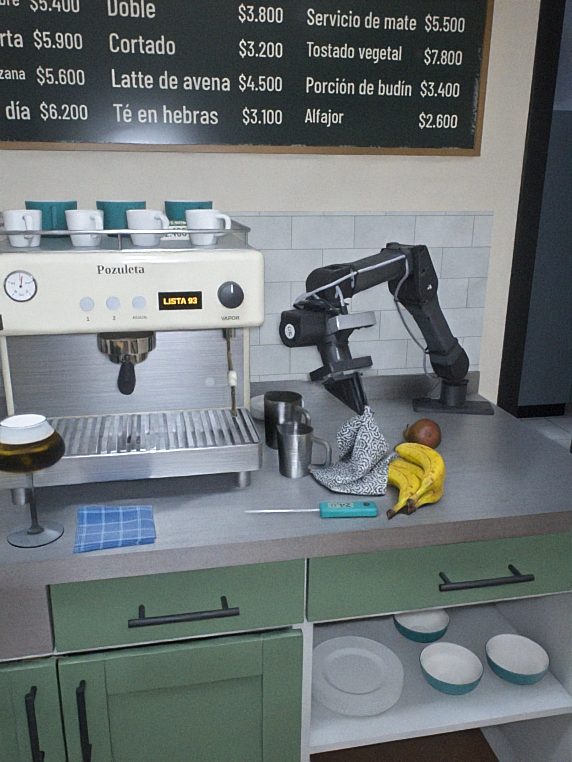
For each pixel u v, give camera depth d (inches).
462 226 62.95
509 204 63.59
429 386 66.66
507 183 62.95
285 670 44.30
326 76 56.59
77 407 49.14
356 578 43.26
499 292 66.06
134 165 56.15
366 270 48.97
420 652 58.44
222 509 43.83
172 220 48.15
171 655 42.24
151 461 43.62
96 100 53.73
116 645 42.15
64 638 40.41
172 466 44.01
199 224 43.73
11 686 40.66
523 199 63.22
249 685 44.47
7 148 53.22
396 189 61.06
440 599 45.08
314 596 43.03
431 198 61.94
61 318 40.83
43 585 39.12
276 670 44.16
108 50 52.86
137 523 41.39
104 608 40.34
